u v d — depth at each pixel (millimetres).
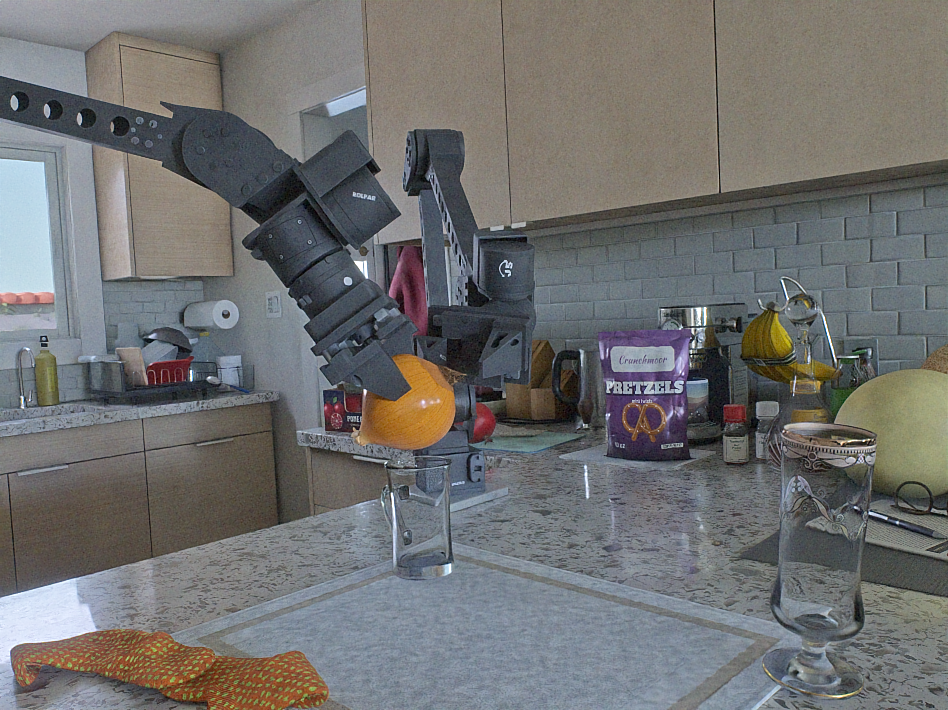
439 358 741
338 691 636
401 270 4491
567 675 644
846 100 1389
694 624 733
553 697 609
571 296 2243
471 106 2027
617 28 1706
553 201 1863
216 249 3510
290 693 590
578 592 829
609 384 1520
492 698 612
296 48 3121
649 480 1351
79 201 3390
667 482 1330
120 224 3277
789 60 1454
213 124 597
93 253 3432
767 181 1499
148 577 960
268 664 631
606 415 1533
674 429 1472
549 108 1851
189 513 3129
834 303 1737
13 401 3216
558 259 2267
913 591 798
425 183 1265
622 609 777
